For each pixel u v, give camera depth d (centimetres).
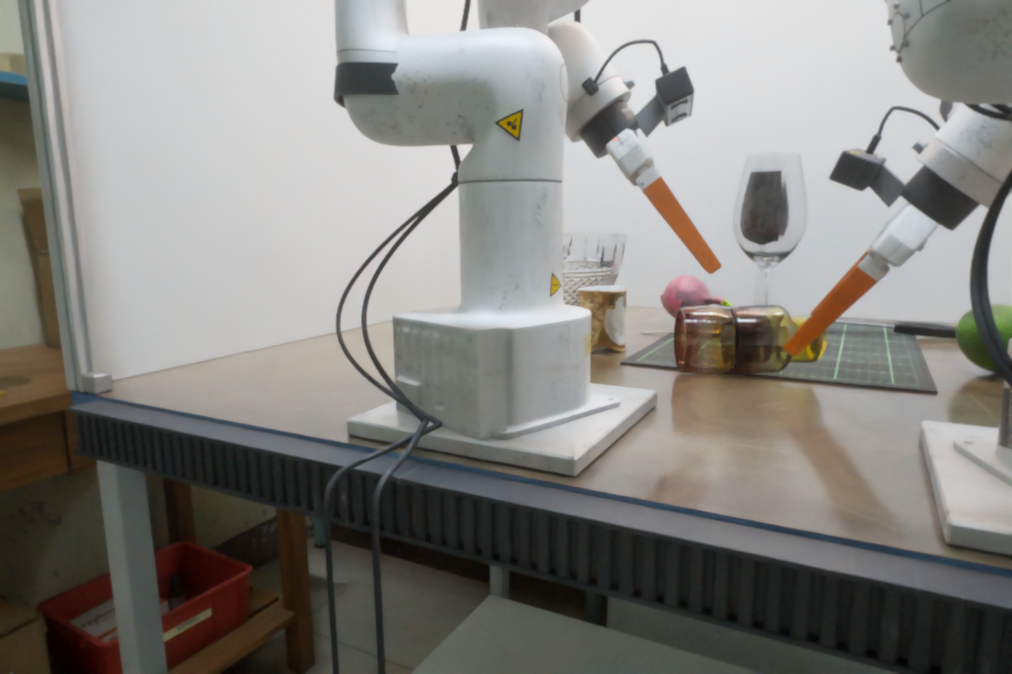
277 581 193.4
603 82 65.4
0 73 117.8
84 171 64.6
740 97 109.1
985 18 31.6
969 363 72.7
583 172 123.8
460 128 48.4
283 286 87.9
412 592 186.9
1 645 105.6
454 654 124.5
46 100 59.4
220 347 79.9
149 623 69.8
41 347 136.8
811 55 103.4
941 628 29.5
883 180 58.8
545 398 47.0
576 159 124.0
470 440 44.9
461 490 40.5
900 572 30.6
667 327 99.0
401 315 50.7
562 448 42.9
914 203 57.0
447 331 45.9
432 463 45.1
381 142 51.9
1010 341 37.9
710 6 109.0
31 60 59.3
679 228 63.5
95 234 65.9
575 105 66.0
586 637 129.1
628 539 35.7
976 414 53.9
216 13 76.1
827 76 102.8
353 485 44.9
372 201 102.4
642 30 114.7
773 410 55.6
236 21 78.5
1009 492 35.4
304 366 74.6
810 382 65.0
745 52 107.7
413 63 47.2
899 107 59.7
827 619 31.5
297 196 88.9
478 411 44.4
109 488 66.2
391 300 108.3
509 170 46.5
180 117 73.1
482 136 47.0
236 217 80.5
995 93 33.8
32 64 59.4
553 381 47.4
